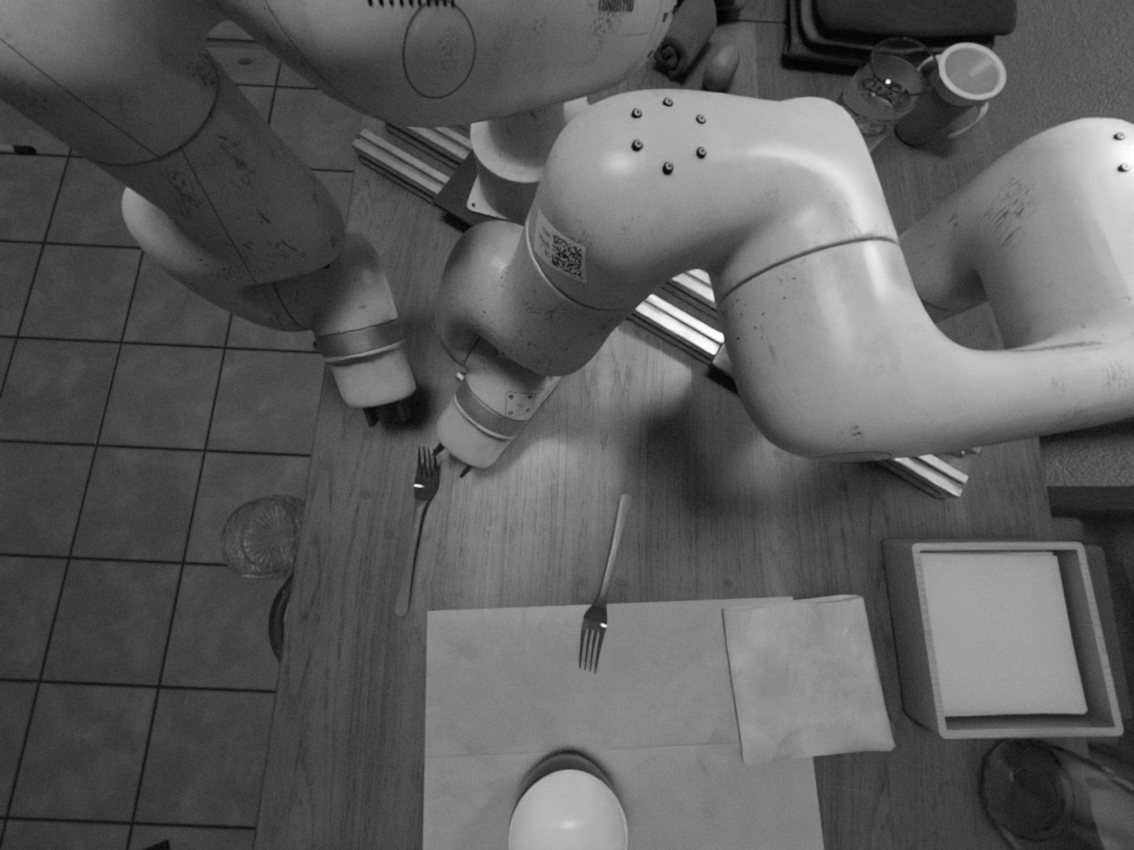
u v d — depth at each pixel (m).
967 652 0.449
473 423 0.391
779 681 0.460
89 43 0.155
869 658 0.456
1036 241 0.240
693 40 0.561
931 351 0.165
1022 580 0.463
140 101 0.174
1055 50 0.862
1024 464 0.515
